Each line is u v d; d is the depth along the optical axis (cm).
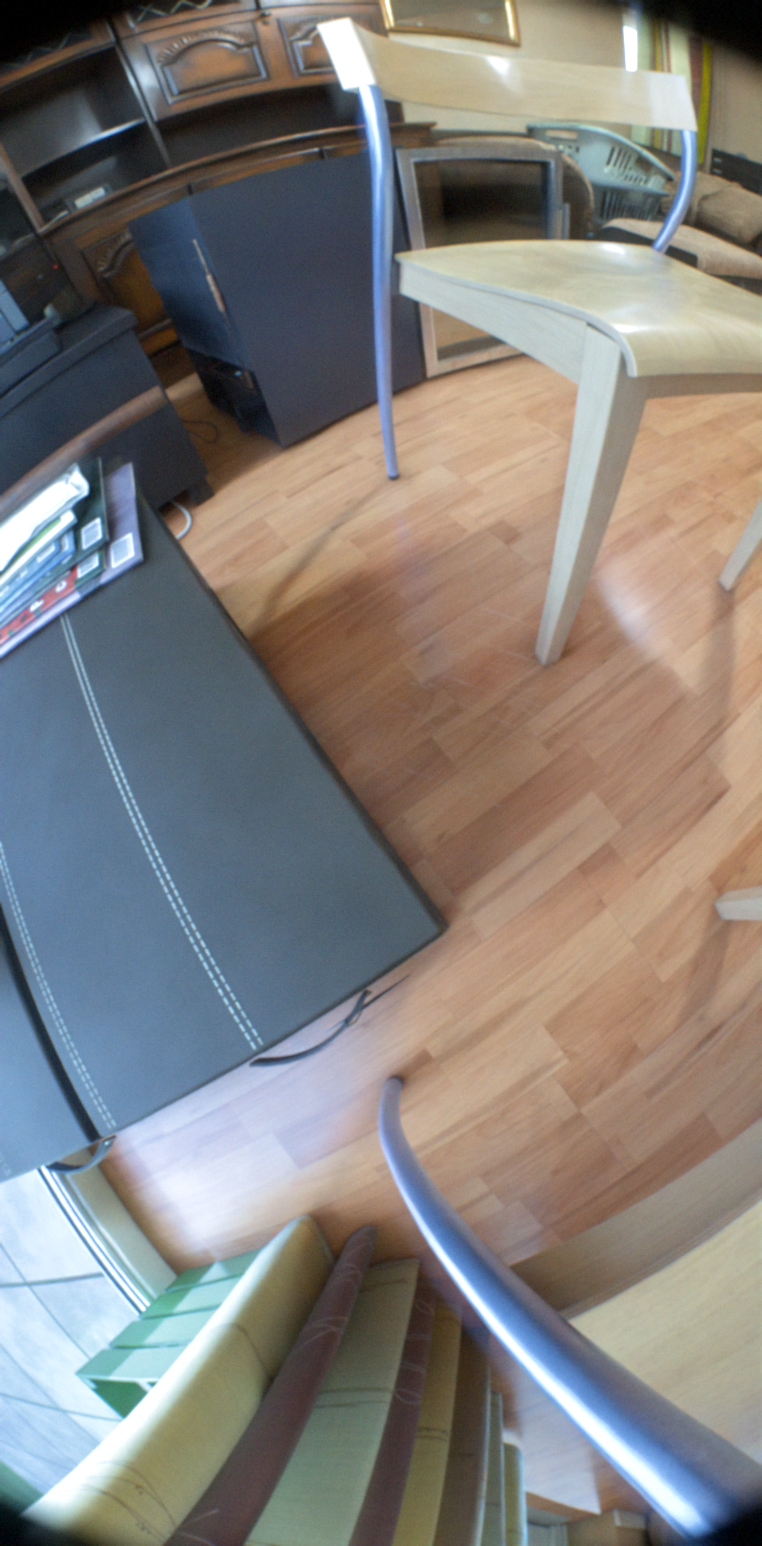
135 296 79.2
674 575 66.9
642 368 21.6
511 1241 43.5
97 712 35.4
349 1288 32.6
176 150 50.9
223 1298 34.2
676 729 59.9
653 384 25.2
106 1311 42.5
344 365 76.5
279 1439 11.3
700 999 49.5
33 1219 49.4
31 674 38.4
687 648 63.0
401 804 62.6
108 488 44.5
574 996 52.6
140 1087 26.4
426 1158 49.0
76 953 29.7
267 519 82.2
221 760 32.2
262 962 27.9
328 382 78.3
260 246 45.4
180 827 31.2
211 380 93.1
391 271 36.5
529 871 57.8
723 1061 46.4
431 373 88.5
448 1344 31.3
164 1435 8.8
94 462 45.4
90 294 71.0
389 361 53.2
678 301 22.5
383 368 54.3
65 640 38.7
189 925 29.2
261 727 32.5
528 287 25.4
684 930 52.5
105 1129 25.6
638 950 52.8
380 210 26.4
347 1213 47.6
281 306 58.2
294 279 54.3
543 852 58.2
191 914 29.4
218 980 27.9
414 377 87.7
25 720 36.8
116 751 33.9
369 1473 9.5
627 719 61.4
